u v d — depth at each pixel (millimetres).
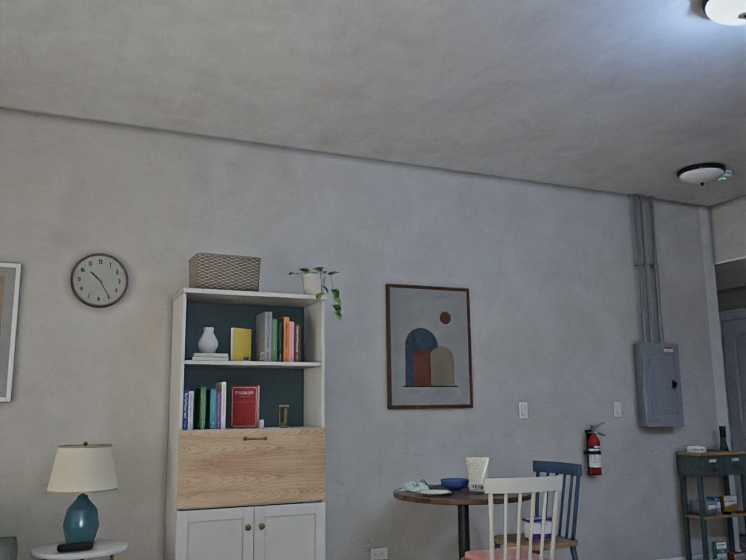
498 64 3518
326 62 3482
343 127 4289
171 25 3135
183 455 3727
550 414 5107
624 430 5348
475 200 5133
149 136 4273
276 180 4551
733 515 5372
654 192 5651
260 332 4142
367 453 4514
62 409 3861
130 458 3958
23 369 3816
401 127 4297
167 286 4181
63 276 3965
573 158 4860
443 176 5056
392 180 4887
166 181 4272
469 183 5135
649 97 3910
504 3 2987
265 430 3917
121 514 3897
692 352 5740
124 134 4216
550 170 5103
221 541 3745
